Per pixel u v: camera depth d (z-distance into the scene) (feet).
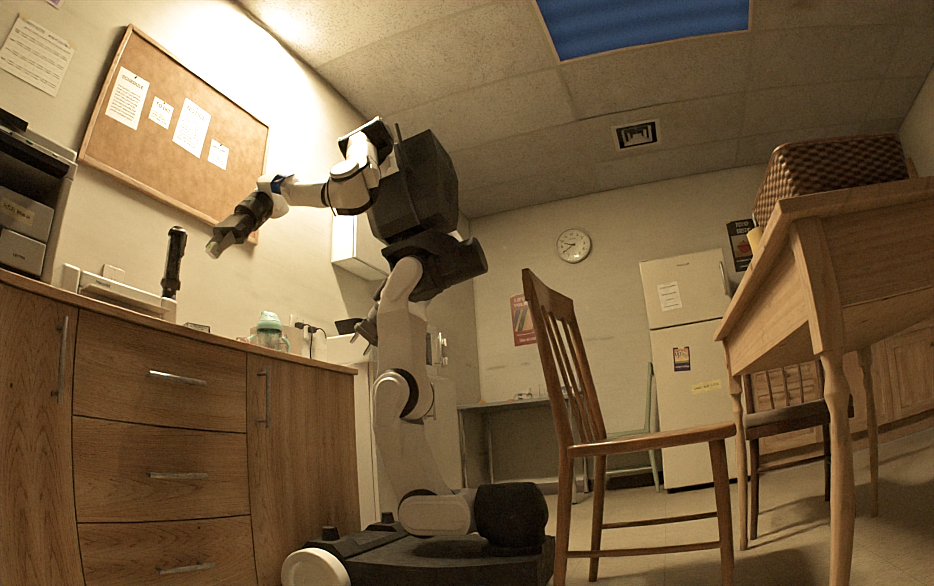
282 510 4.157
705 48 8.012
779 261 2.414
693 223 12.573
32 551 1.840
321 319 7.726
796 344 2.867
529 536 3.896
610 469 11.430
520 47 8.255
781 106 9.509
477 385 13.612
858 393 8.276
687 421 9.528
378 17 7.327
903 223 1.706
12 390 2.045
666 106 9.917
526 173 12.726
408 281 4.766
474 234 15.015
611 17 7.469
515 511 3.951
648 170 12.674
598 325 12.959
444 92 9.434
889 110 8.856
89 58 3.965
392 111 9.908
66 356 2.496
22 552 1.766
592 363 12.775
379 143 4.751
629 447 3.421
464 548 4.231
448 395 8.237
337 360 6.605
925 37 6.030
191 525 3.159
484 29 7.785
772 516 5.288
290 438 4.507
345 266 8.444
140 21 4.646
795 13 6.649
